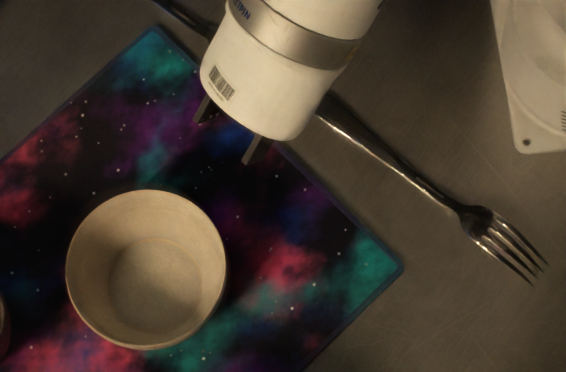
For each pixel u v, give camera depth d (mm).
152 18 1004
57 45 1000
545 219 950
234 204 956
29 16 1008
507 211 952
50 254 950
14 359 929
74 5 1009
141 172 965
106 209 913
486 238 947
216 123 974
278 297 936
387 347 927
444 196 953
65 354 929
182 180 962
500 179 959
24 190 964
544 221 949
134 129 975
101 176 965
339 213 952
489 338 926
